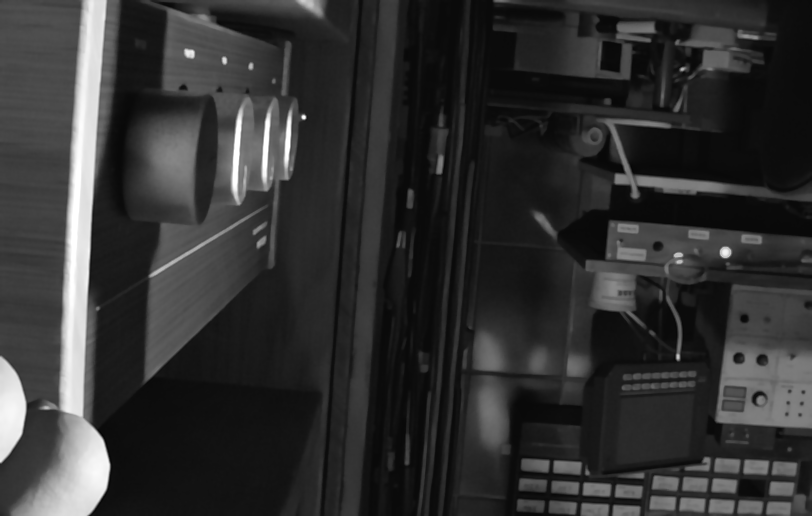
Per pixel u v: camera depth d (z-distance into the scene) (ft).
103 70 0.776
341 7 2.027
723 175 8.057
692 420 7.507
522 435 8.494
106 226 0.820
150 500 1.691
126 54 0.831
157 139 0.828
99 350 0.827
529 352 8.991
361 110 2.426
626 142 8.818
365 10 2.405
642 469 7.268
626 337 8.972
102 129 0.788
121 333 0.887
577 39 6.184
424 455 3.157
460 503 9.119
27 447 0.475
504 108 6.390
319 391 2.425
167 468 1.843
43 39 0.708
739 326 7.537
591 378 7.227
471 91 2.776
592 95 7.088
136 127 0.830
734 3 5.203
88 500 0.485
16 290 0.724
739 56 6.795
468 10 2.657
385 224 2.983
